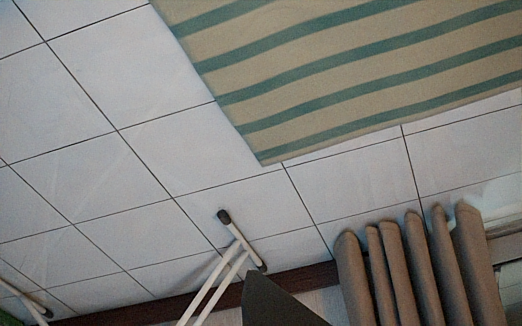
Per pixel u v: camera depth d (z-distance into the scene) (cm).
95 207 170.7
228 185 168.1
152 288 210.7
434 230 180.2
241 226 184.5
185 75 135.3
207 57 130.8
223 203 174.5
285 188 171.5
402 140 159.6
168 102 141.3
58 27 121.3
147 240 186.3
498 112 154.1
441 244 175.4
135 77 134.3
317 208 180.6
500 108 152.9
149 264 197.6
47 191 163.1
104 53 128.0
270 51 131.4
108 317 219.1
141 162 157.2
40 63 128.2
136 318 215.4
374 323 173.3
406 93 144.9
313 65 135.7
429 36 131.6
